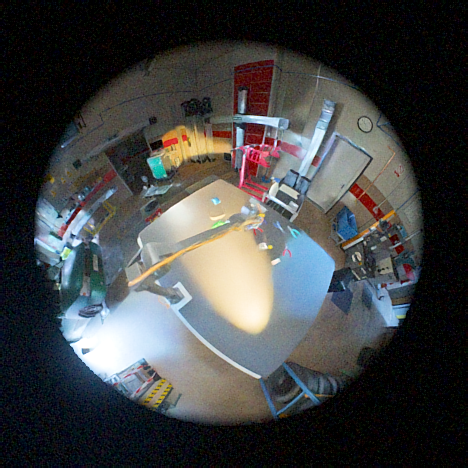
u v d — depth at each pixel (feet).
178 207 3.298
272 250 2.501
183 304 1.742
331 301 3.419
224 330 1.517
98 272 2.921
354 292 3.219
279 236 2.719
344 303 3.060
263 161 4.222
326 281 1.922
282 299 1.843
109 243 5.285
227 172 10.000
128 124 3.172
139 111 2.890
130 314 2.973
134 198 8.361
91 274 2.281
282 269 2.229
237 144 7.466
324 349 1.742
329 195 6.283
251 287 2.038
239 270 2.248
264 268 2.262
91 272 2.348
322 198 7.067
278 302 1.815
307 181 3.458
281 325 1.503
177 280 2.070
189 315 1.660
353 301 2.884
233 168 10.619
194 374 1.655
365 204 3.273
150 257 0.618
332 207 6.141
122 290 3.635
